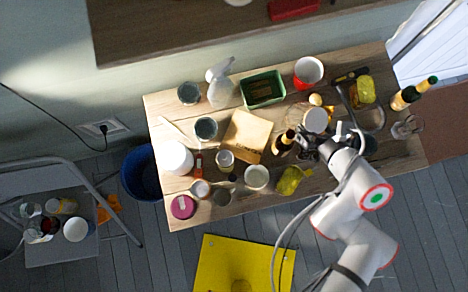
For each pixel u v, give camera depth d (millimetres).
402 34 1250
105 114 1316
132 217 1840
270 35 1019
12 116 1141
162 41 615
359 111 1173
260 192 1115
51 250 1371
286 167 1132
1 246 1806
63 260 1364
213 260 1782
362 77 1111
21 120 1181
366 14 1055
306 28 1048
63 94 1069
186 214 1024
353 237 723
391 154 1140
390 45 1328
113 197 1857
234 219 1837
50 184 1218
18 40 757
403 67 1562
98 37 617
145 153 1749
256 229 1826
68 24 747
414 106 1956
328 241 1812
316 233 1821
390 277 1775
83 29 774
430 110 1954
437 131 1927
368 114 1169
